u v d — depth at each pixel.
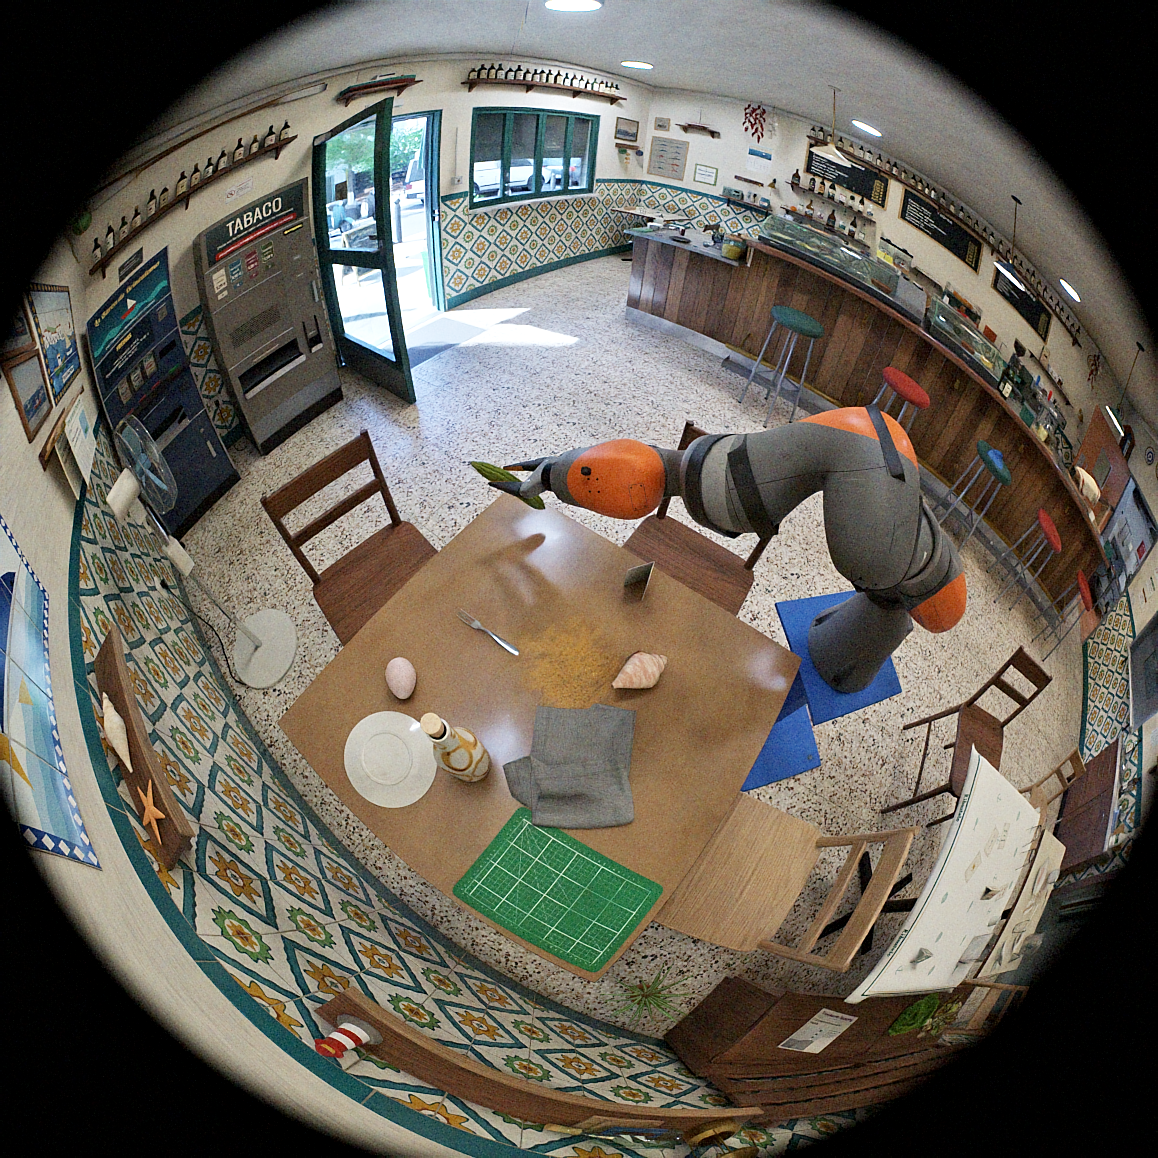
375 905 0.884
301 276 1.639
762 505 0.517
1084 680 1.434
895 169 1.574
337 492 2.038
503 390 2.559
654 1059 0.530
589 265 4.171
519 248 3.400
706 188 3.483
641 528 1.422
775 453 0.497
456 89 1.352
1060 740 1.221
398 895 1.080
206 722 0.916
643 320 3.202
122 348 0.755
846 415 0.447
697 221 3.941
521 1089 0.173
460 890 0.585
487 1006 0.636
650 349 2.983
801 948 0.576
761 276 2.336
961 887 0.470
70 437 0.322
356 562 1.284
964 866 0.513
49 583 0.229
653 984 0.866
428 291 3.424
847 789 1.356
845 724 1.516
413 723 0.753
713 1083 0.295
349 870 0.988
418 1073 0.165
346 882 0.889
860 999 0.345
